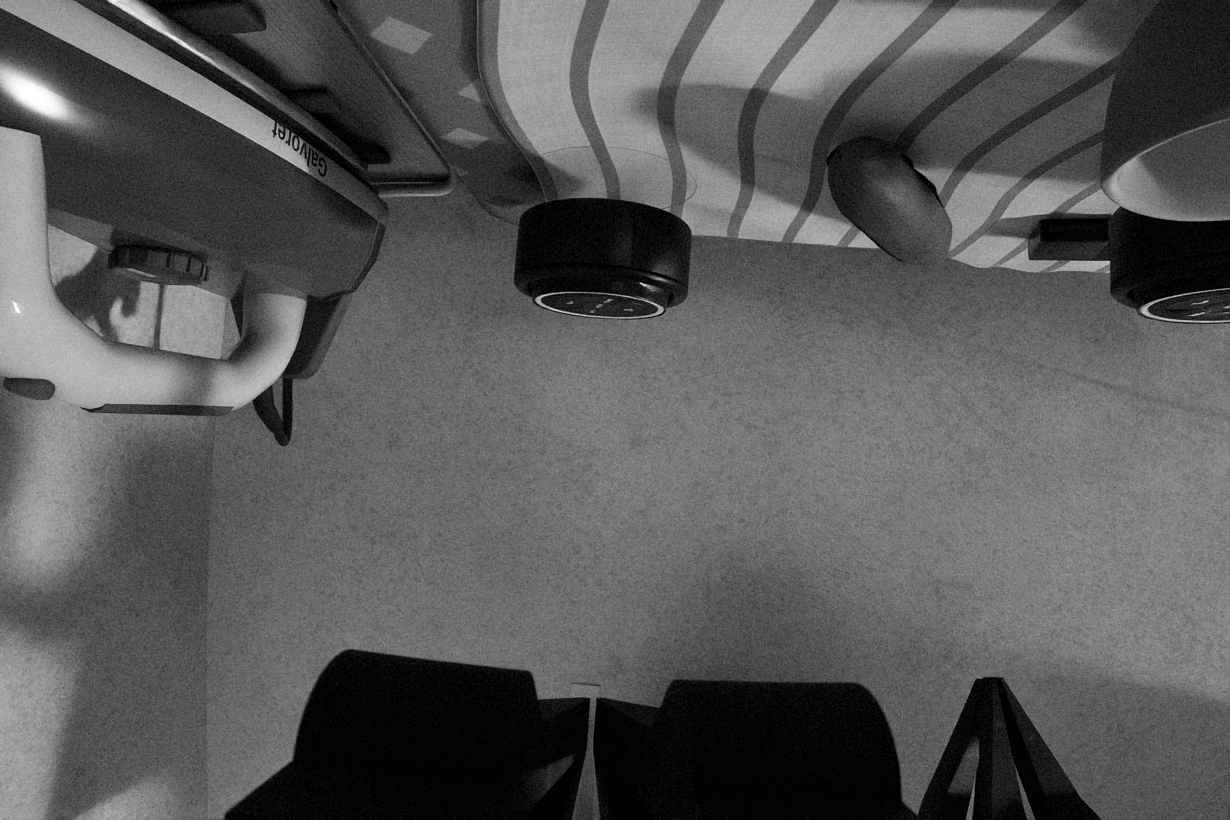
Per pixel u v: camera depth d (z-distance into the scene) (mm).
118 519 428
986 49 198
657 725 75
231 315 536
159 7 226
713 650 497
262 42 254
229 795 528
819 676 490
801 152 291
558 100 261
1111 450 474
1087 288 478
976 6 179
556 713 92
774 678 492
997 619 479
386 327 524
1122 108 151
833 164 248
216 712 530
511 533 512
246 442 532
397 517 520
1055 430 478
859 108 246
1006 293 484
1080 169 271
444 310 520
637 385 506
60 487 377
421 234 524
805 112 254
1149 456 471
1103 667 470
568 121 279
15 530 347
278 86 290
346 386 526
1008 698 268
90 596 404
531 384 513
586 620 505
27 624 356
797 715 62
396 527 519
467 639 513
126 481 435
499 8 199
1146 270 232
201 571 524
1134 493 472
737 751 59
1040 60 200
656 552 502
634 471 505
